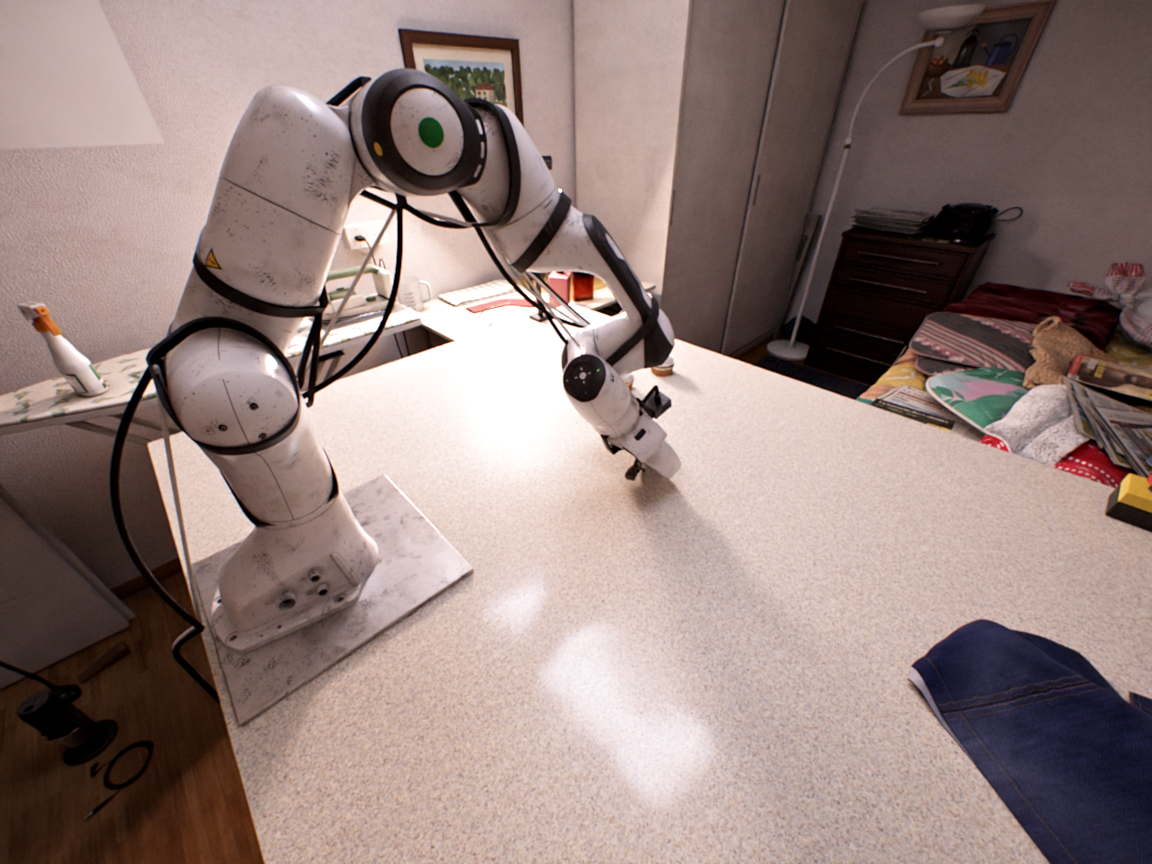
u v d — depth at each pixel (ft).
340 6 4.647
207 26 4.092
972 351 5.864
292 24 4.459
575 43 6.439
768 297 9.973
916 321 8.192
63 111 3.748
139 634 5.076
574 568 2.321
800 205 9.223
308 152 1.407
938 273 7.679
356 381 4.037
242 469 1.670
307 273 1.556
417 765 1.633
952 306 6.923
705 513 2.617
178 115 4.187
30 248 3.918
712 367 4.100
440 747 1.677
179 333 1.514
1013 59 7.074
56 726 3.855
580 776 1.594
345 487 2.875
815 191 9.695
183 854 3.548
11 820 3.756
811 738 1.675
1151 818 1.435
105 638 5.048
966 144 7.826
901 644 1.958
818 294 10.497
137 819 3.733
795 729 1.700
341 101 1.611
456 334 5.505
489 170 1.696
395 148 1.378
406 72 1.339
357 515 2.629
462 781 1.591
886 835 1.451
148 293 4.532
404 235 5.990
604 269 2.035
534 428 3.368
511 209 1.761
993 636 1.836
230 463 1.628
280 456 1.689
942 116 7.893
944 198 8.302
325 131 1.421
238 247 1.425
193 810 3.770
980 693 1.760
